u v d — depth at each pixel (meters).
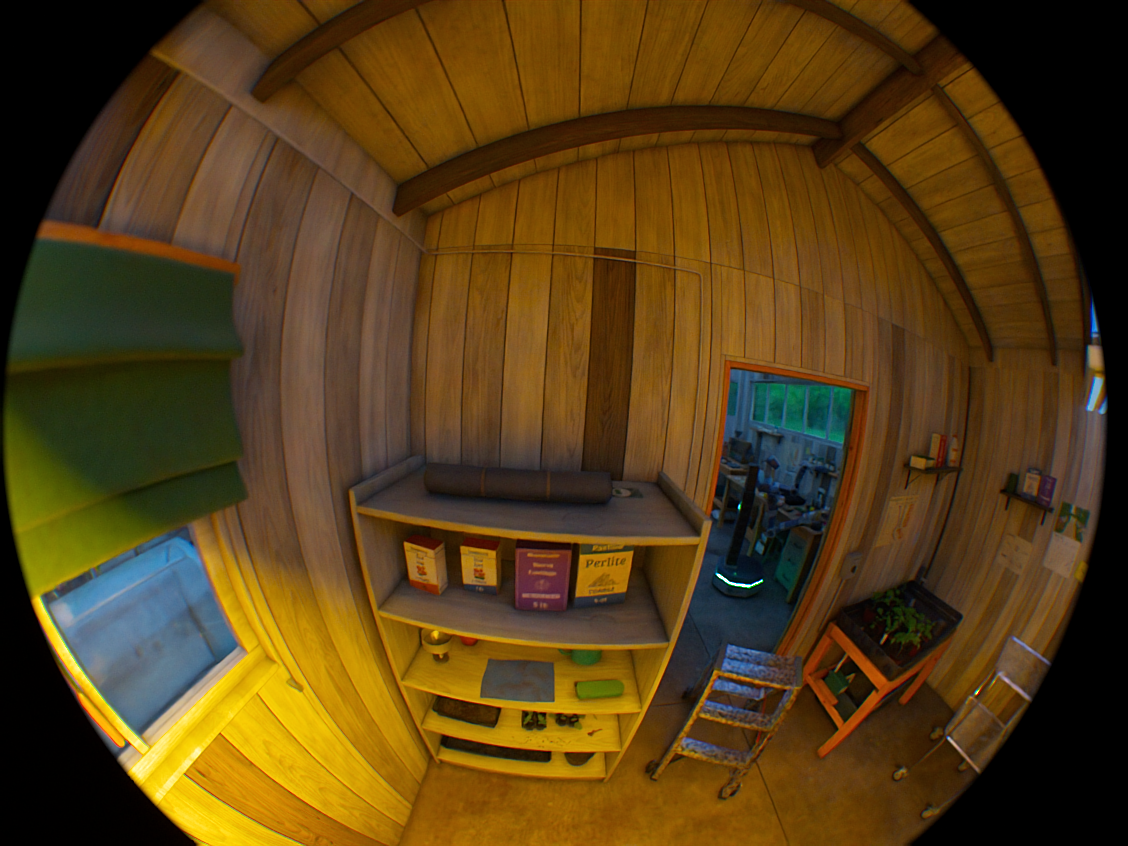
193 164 0.121
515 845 0.454
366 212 0.610
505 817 0.612
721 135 0.789
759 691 1.072
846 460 1.063
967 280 0.530
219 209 0.214
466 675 0.841
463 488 0.767
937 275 0.736
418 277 0.980
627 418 1.026
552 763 0.904
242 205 0.257
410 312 0.968
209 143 0.127
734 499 4.320
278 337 0.435
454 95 0.450
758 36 0.248
